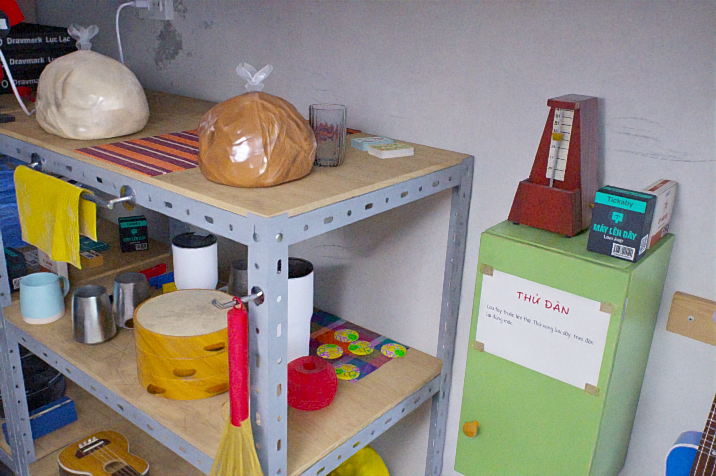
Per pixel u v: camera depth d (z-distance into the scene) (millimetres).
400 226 1489
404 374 1424
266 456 1052
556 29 1166
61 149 1232
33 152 1298
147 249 2008
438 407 1483
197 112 1610
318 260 1678
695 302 1112
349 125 1510
